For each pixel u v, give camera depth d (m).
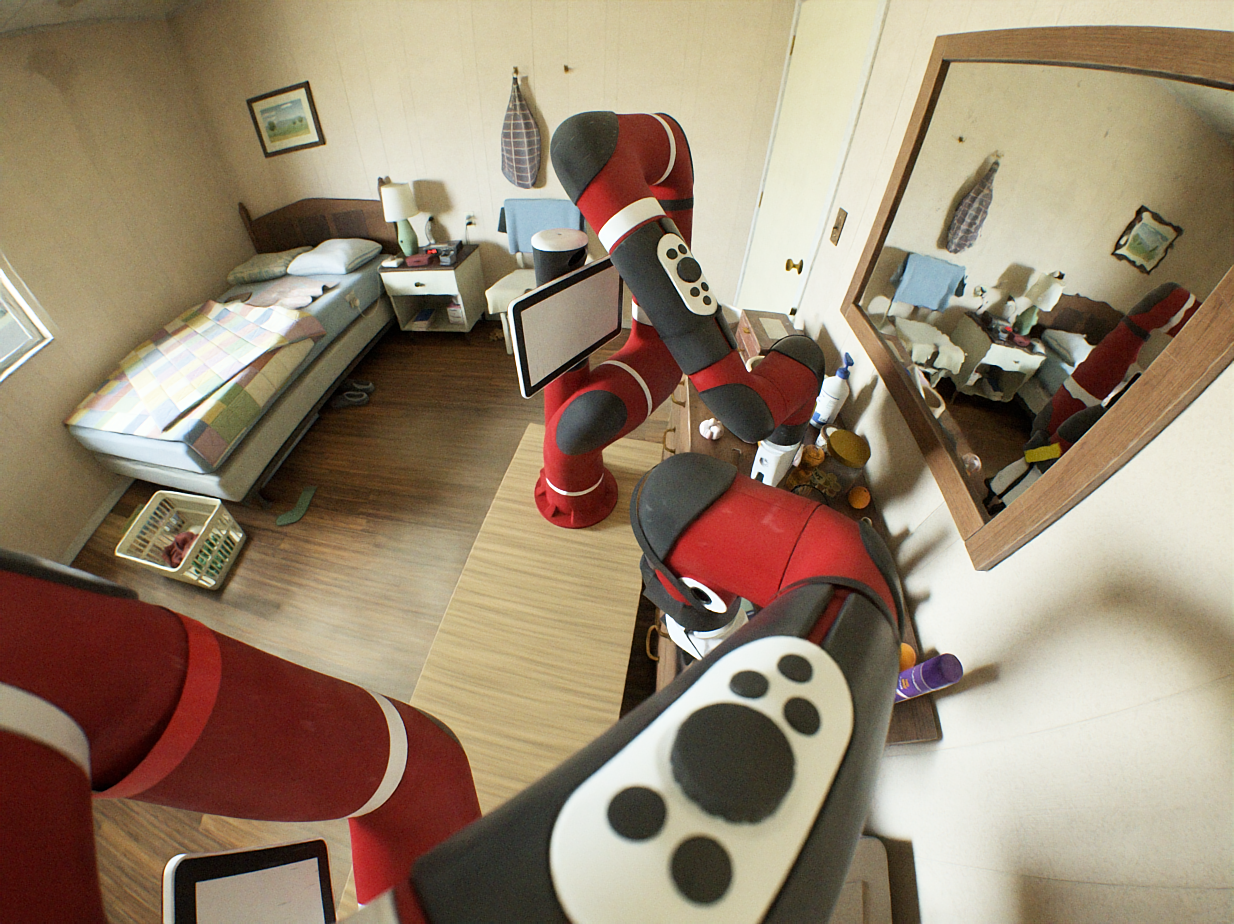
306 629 1.309
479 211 2.231
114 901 0.516
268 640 1.254
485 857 0.062
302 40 1.374
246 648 0.154
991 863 0.338
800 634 0.131
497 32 1.461
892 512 0.788
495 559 0.842
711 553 0.263
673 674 0.838
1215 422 0.197
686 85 1.629
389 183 2.078
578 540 0.886
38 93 0.660
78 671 0.062
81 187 1.048
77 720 0.057
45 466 1.138
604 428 0.660
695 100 1.681
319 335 1.749
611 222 0.423
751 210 2.099
